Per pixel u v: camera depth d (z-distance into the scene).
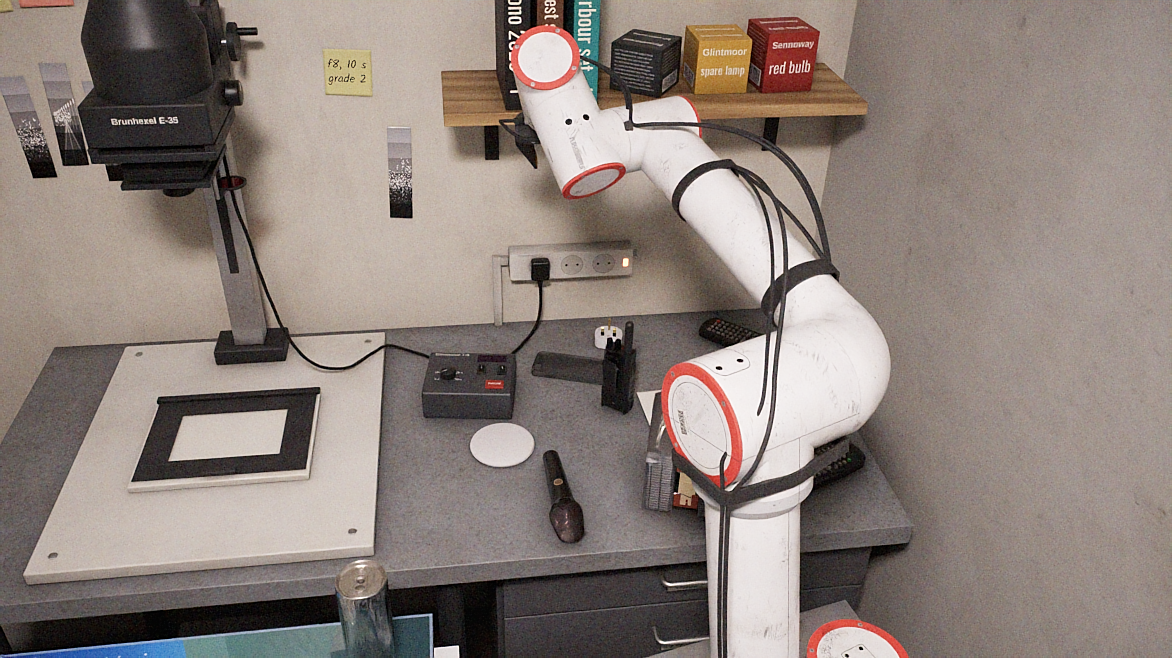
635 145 1.107
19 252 1.643
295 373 1.662
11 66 1.477
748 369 0.834
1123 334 1.010
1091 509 1.077
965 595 1.362
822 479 1.475
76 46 1.474
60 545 1.317
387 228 1.715
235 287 1.614
